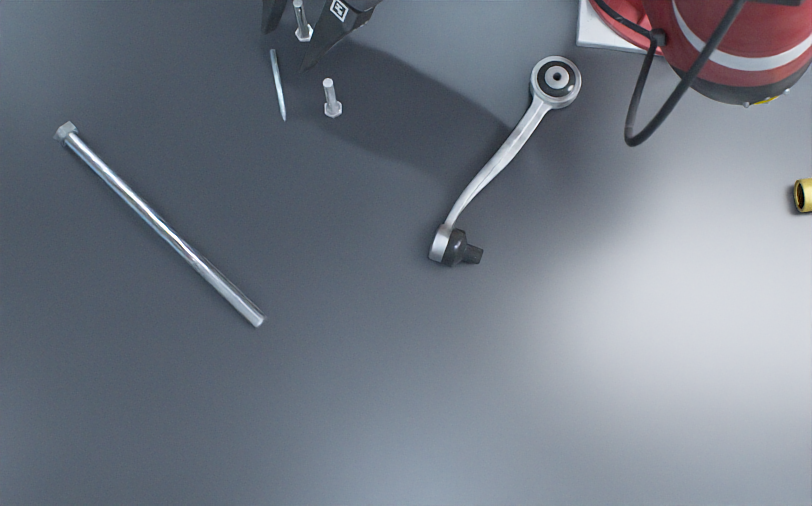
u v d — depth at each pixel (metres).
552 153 1.215
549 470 1.154
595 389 1.168
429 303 1.187
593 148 1.215
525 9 1.245
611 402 1.166
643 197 1.205
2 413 1.170
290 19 1.246
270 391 1.172
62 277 1.196
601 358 1.174
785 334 1.176
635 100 0.795
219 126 1.224
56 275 1.196
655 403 1.165
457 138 1.219
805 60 0.802
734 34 0.708
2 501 1.153
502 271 1.192
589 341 1.178
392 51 1.237
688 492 1.148
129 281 1.194
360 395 1.170
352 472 1.156
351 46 1.239
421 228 1.201
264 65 1.236
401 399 1.169
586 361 1.174
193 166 1.216
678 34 0.817
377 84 1.231
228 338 1.182
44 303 1.191
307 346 1.180
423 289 1.189
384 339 1.180
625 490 1.149
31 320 1.188
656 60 1.233
